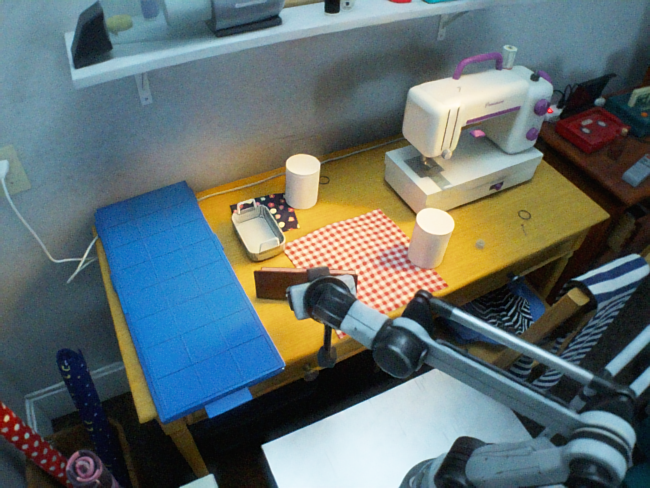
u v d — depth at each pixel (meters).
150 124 1.021
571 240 1.149
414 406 0.962
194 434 1.250
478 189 1.112
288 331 0.897
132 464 1.098
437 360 0.570
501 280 1.098
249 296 0.953
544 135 1.442
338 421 0.941
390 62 1.200
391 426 0.933
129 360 0.849
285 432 1.515
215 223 1.095
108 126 0.978
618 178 1.291
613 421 0.453
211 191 1.173
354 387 1.553
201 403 0.775
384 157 1.271
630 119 1.444
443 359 0.561
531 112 1.050
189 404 0.770
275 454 0.893
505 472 0.559
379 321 0.582
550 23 1.359
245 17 0.757
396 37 1.156
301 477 0.863
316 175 1.075
